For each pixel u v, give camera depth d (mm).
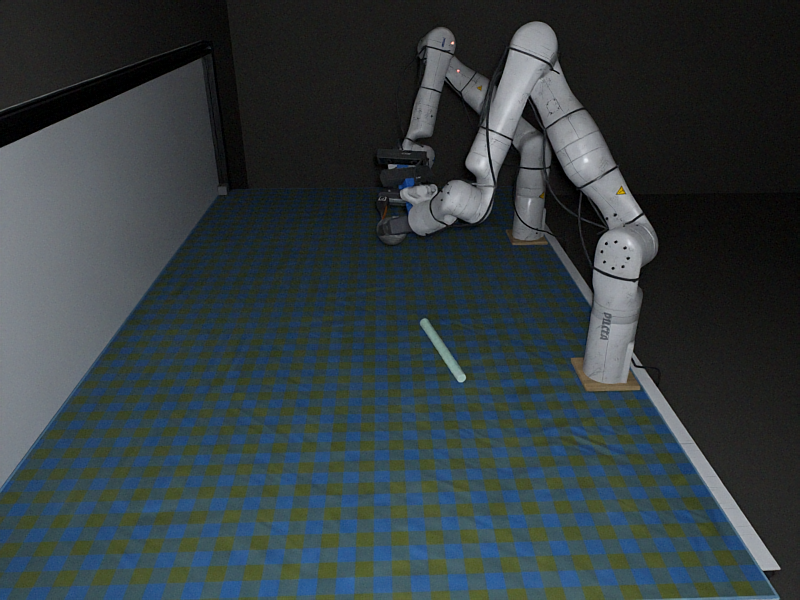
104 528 959
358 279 1752
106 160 1454
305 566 897
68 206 1274
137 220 1632
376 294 1669
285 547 927
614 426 1178
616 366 1263
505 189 2499
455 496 1019
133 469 1075
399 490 1030
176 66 1844
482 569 893
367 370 1346
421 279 1752
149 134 1727
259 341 1453
